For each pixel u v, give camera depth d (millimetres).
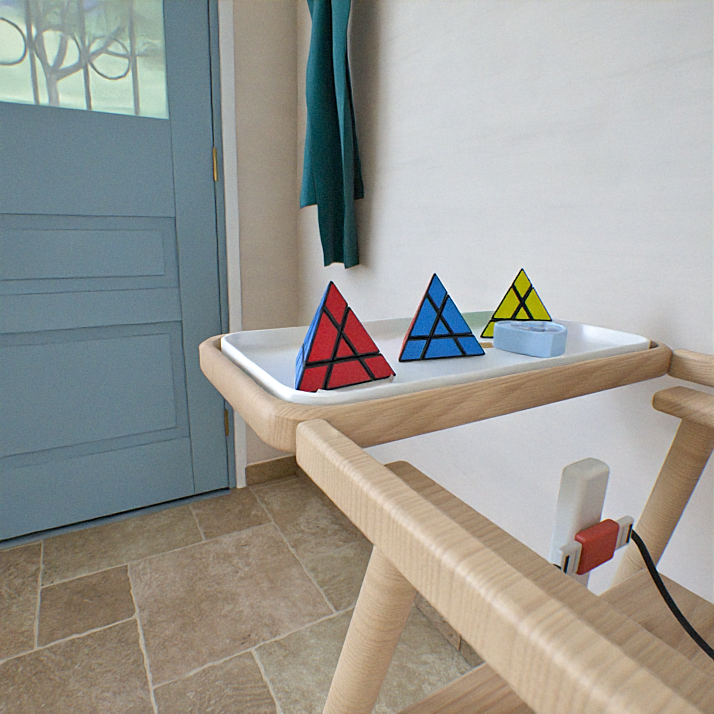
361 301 1242
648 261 607
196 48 1273
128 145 1251
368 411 293
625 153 616
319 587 1205
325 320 363
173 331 1438
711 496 571
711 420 398
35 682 921
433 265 978
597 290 673
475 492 941
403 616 273
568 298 715
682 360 459
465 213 882
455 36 852
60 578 1202
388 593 262
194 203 1368
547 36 693
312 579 1233
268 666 979
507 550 213
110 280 1320
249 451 1647
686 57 541
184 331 1441
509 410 359
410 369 420
